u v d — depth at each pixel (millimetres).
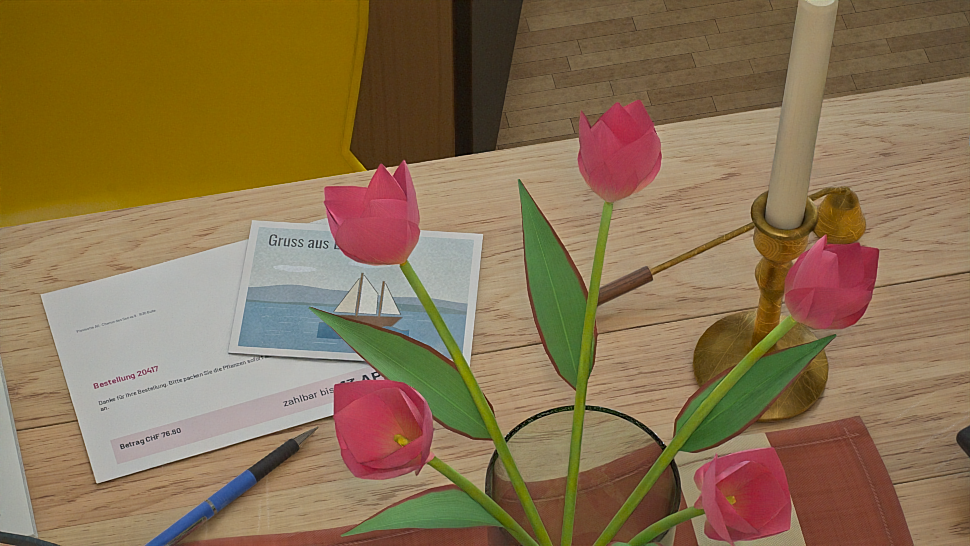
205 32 1748
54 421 1375
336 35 1745
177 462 1357
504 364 1401
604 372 1397
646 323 1420
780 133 1223
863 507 1335
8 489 1339
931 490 1344
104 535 1327
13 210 1811
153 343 1410
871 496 1340
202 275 1442
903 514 1332
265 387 1389
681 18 2608
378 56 2161
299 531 1328
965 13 2613
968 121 1522
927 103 1532
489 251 1455
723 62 2566
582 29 2598
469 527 1018
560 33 2594
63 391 1389
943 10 2616
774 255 1288
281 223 1466
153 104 1791
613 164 1048
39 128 1788
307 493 1344
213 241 1460
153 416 1375
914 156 1503
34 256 1453
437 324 1066
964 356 1404
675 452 1109
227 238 1462
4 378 1393
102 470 1352
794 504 1337
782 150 1229
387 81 2186
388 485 1347
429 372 1095
